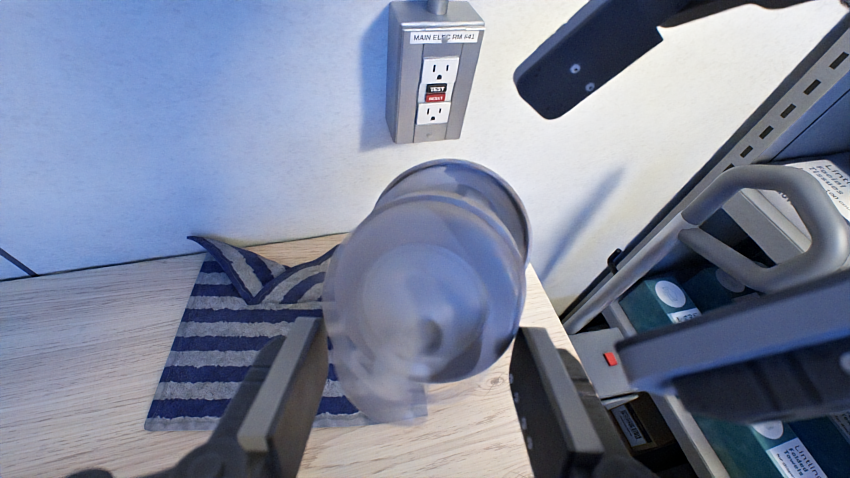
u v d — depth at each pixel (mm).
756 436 641
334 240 510
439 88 326
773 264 936
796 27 436
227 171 400
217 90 327
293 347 85
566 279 909
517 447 370
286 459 72
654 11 95
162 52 292
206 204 429
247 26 292
